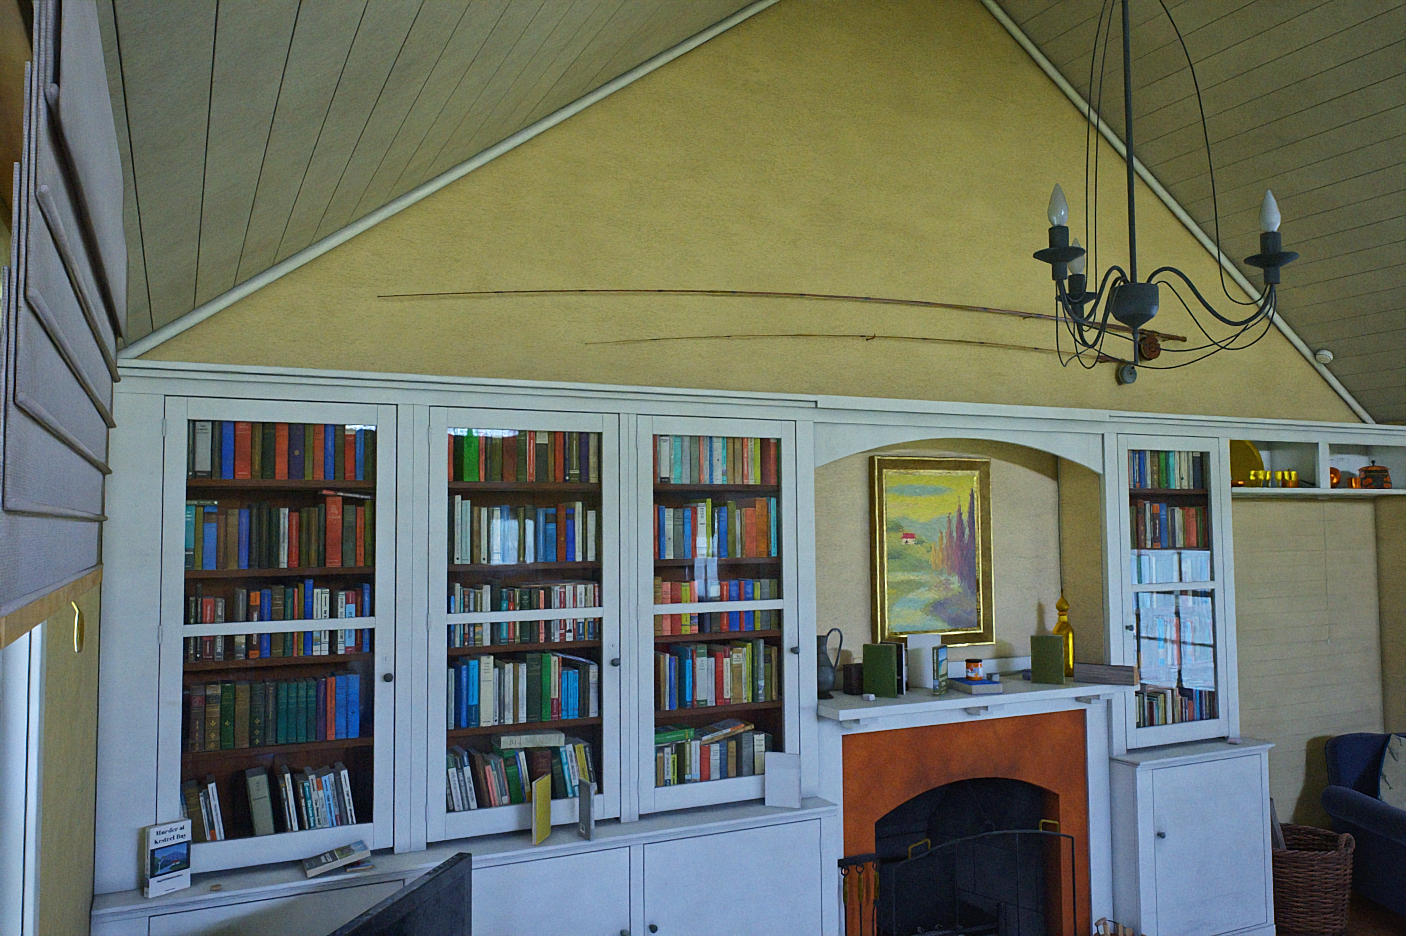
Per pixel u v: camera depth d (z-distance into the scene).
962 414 4.325
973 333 4.781
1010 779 4.724
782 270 4.371
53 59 0.763
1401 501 5.803
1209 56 4.556
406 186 3.573
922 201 4.698
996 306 4.847
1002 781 4.753
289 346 3.537
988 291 4.831
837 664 4.358
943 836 4.972
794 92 4.442
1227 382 5.477
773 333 4.336
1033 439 4.522
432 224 3.763
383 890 3.172
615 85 4.055
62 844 2.099
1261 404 5.580
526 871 3.359
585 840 3.430
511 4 2.257
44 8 0.746
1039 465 4.879
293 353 3.541
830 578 4.366
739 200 4.302
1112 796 4.607
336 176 2.810
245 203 2.506
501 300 3.856
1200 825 4.639
